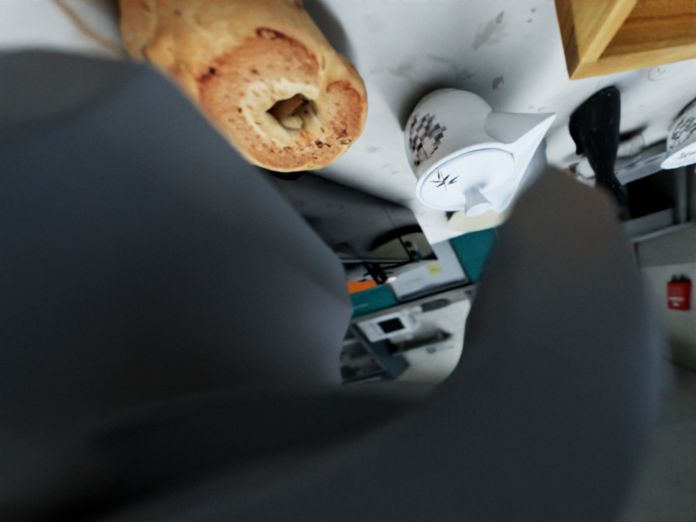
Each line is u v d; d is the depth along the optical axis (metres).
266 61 0.089
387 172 0.218
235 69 0.088
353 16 0.100
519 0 0.112
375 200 0.249
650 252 1.805
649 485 1.118
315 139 0.130
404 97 0.146
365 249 0.221
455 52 0.127
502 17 0.117
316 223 0.182
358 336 1.907
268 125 0.113
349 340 1.947
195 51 0.080
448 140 0.147
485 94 0.161
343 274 0.088
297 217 0.062
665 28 0.111
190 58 0.081
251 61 0.088
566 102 0.193
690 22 0.112
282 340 0.059
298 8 0.083
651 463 1.224
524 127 0.152
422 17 0.107
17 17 0.076
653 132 0.295
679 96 0.231
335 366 0.087
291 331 0.062
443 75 0.139
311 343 0.072
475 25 0.117
